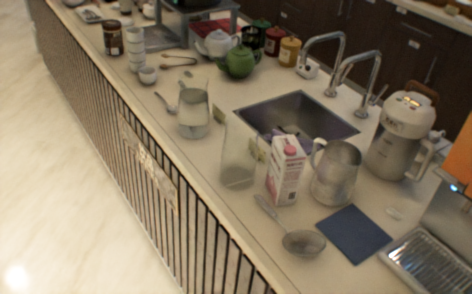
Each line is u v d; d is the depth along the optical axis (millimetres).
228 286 1230
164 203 1542
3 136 2625
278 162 1052
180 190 1333
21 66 3343
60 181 2350
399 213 1125
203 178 1187
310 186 1186
